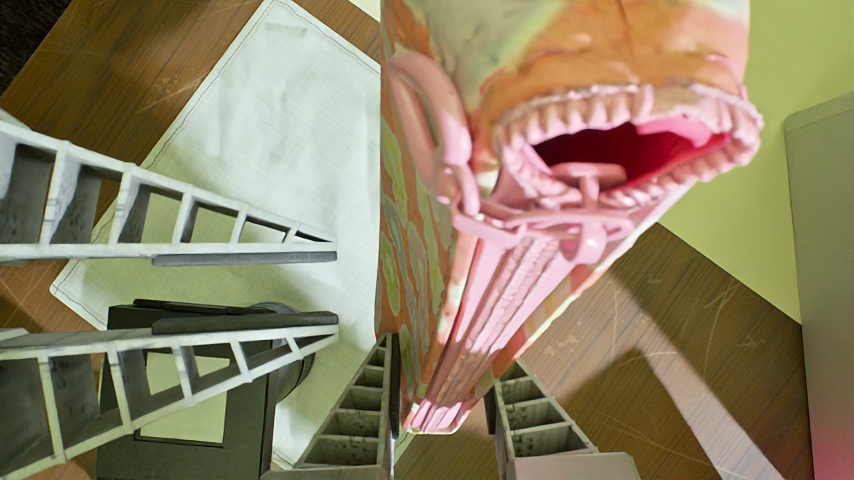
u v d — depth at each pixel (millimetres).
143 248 94
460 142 50
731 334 382
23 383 101
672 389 382
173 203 393
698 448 380
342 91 392
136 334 101
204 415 241
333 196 390
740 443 380
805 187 365
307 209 390
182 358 96
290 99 393
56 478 390
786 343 381
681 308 383
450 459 384
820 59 384
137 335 99
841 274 337
